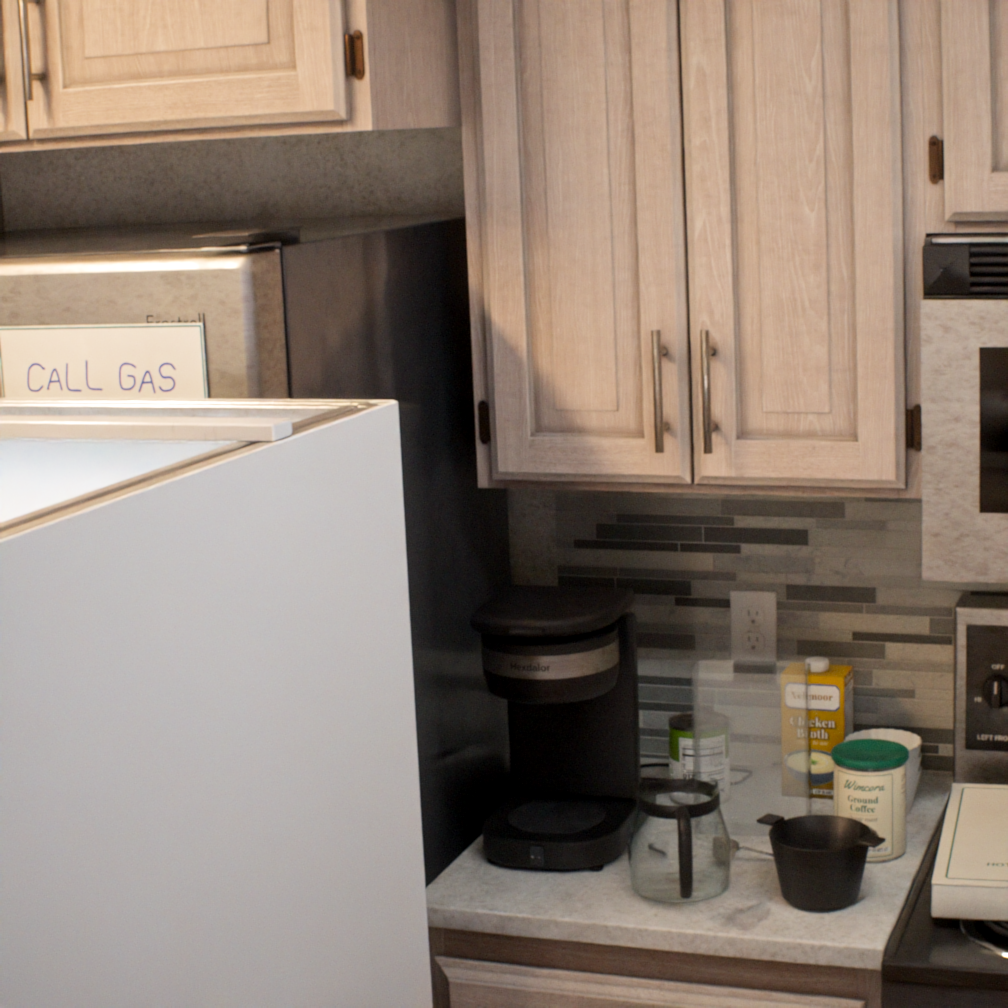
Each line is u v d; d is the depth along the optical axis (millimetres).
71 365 2273
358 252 2441
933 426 2377
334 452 1857
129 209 3148
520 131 2550
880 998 2321
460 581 2794
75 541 1459
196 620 1629
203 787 1646
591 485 2629
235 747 1696
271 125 2368
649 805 2433
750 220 2470
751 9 2413
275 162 3043
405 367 2590
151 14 2371
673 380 2540
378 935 1979
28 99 2410
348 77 2319
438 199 2964
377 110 2338
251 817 1726
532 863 2561
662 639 2972
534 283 2587
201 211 3104
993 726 2722
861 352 2449
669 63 2461
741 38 2428
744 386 2519
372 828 1960
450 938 2506
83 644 1473
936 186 2396
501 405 2627
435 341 2684
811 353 2472
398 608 2002
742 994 2371
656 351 2500
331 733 1869
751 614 2910
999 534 2375
